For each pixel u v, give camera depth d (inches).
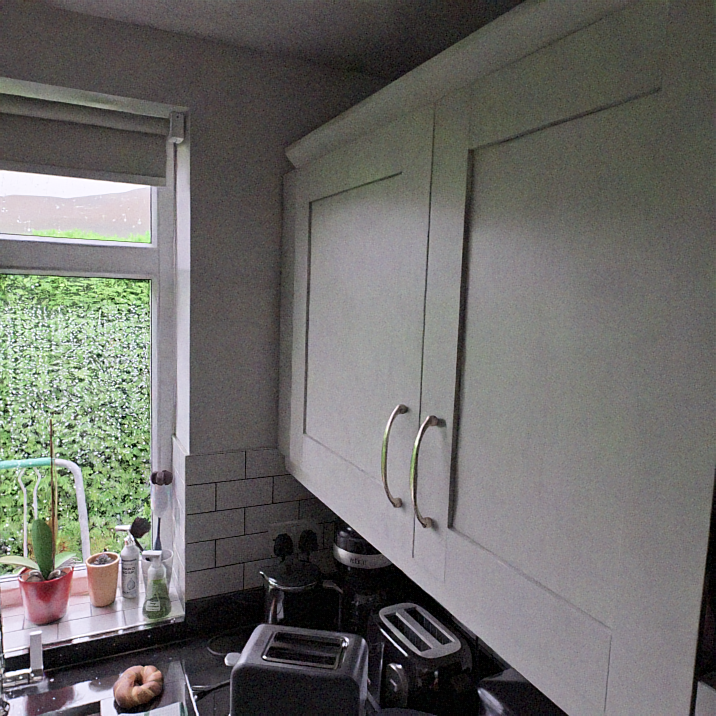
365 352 43.94
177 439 63.93
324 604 66.57
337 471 48.23
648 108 22.27
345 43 54.51
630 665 23.09
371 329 43.00
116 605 61.78
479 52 29.58
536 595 27.71
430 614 52.40
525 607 28.40
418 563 38.79
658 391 21.78
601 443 24.52
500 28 27.62
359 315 44.73
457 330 32.98
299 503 64.24
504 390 29.94
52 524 58.69
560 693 27.62
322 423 51.69
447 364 33.91
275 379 61.71
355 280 45.25
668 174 21.26
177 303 63.30
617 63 23.13
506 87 28.97
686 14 20.54
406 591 65.20
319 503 65.24
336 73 60.69
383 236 41.12
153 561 59.71
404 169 37.84
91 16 50.59
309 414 54.47
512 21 26.87
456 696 45.74
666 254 21.39
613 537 24.06
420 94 35.17
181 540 61.34
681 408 20.97
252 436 61.34
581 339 25.38
